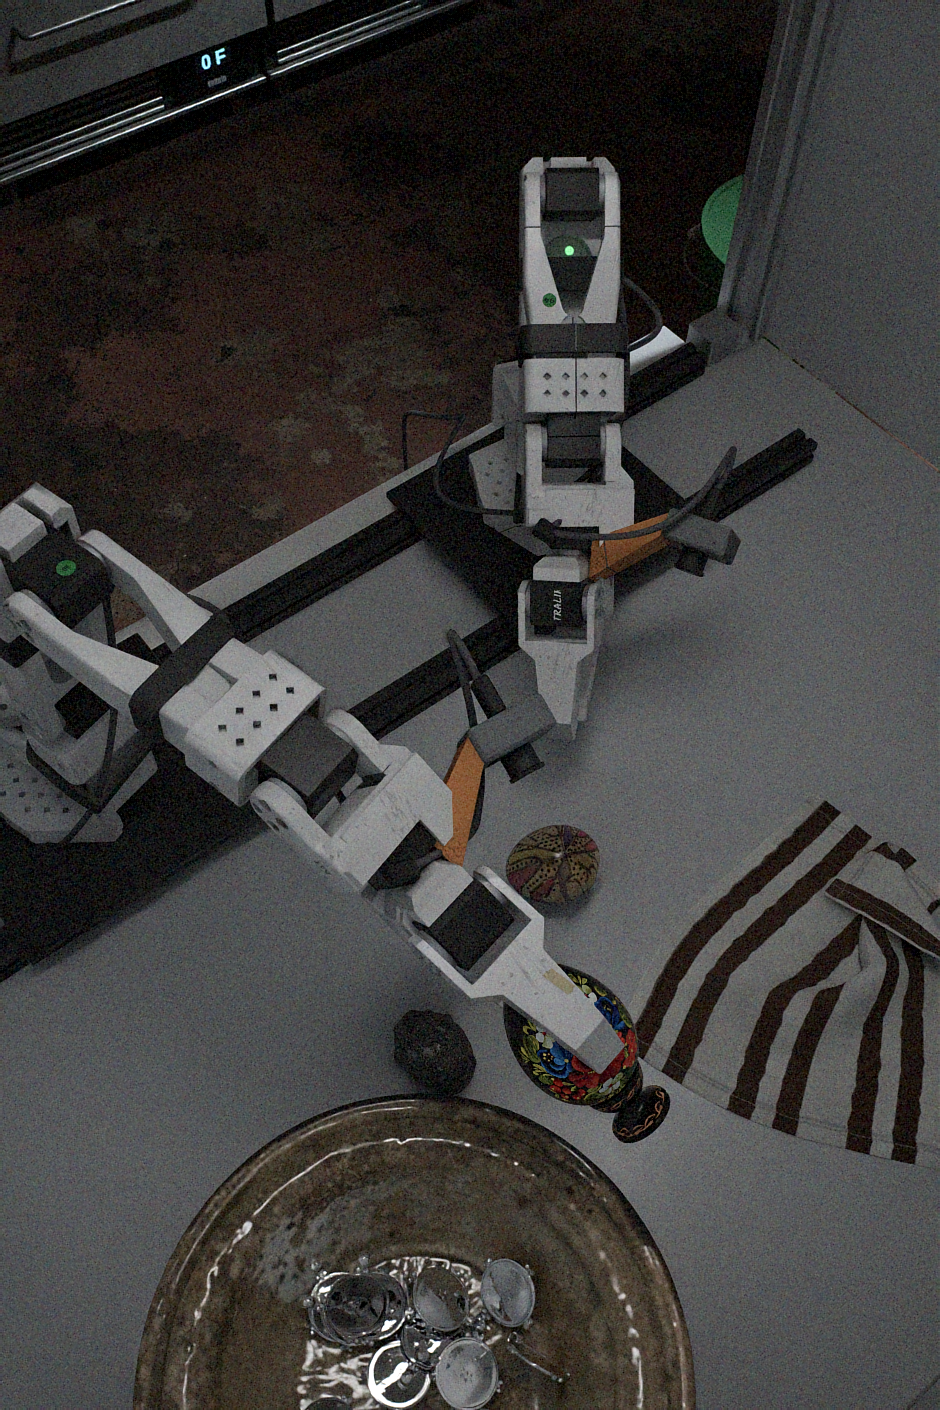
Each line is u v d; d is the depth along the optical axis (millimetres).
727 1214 675
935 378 914
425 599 889
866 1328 646
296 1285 638
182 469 2175
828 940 756
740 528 926
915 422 950
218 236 2500
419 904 520
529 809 802
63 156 2498
